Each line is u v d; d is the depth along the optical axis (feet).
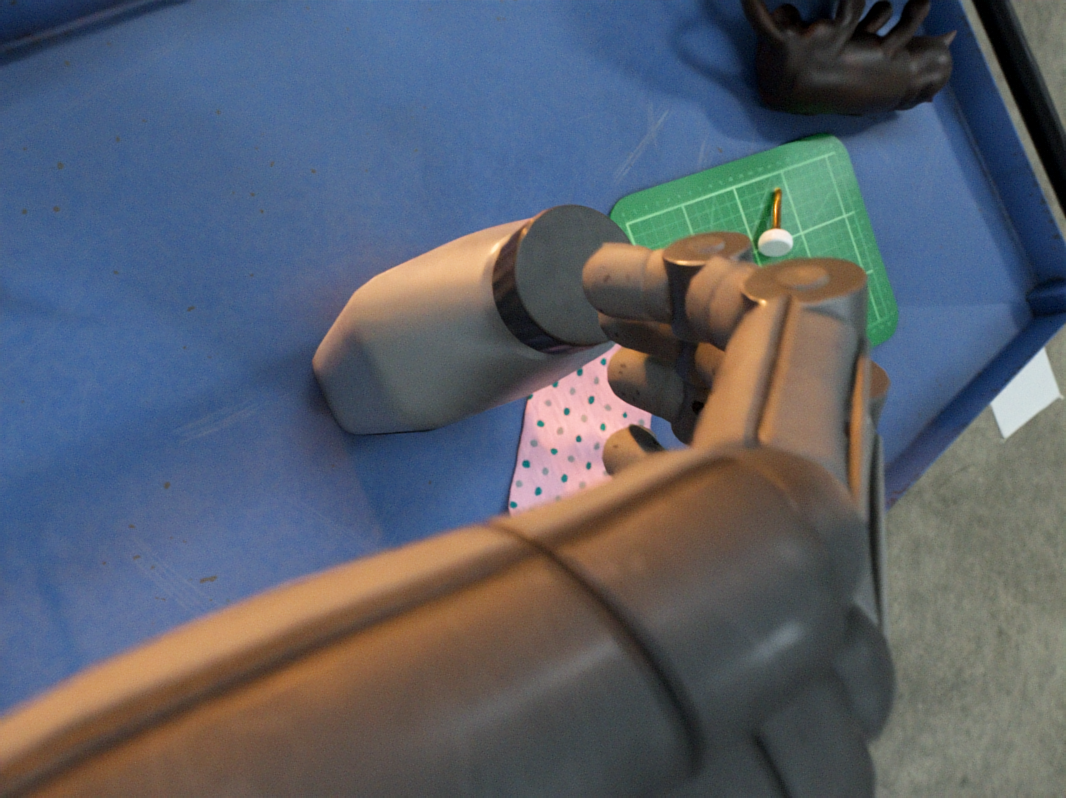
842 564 0.183
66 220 1.075
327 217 1.235
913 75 1.638
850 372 0.270
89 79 1.098
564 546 0.164
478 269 0.660
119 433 1.088
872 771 0.224
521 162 1.398
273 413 1.181
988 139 1.943
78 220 1.082
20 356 1.042
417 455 1.279
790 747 0.194
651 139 1.531
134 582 1.086
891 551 5.689
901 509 5.762
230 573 1.141
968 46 1.853
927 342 1.862
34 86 1.069
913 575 5.777
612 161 1.486
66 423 1.061
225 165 1.171
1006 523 6.293
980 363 1.945
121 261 1.102
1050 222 1.942
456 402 0.717
